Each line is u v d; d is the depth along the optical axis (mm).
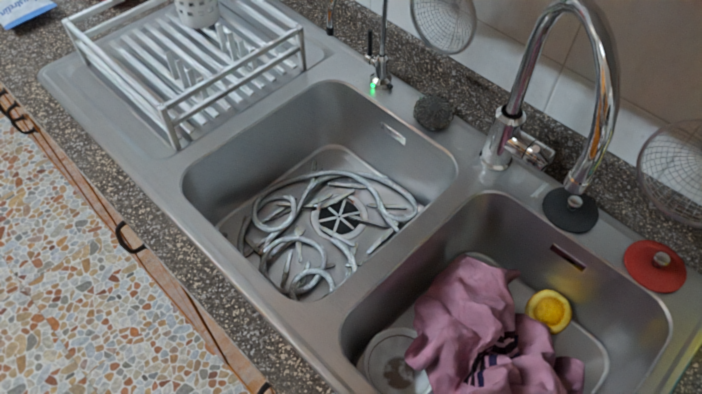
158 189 838
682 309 723
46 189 1953
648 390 659
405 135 947
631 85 729
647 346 752
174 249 776
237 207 1022
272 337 698
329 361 678
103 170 863
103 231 1847
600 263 776
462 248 955
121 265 1768
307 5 1134
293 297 891
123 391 1527
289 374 670
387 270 756
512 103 763
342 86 998
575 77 786
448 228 838
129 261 1778
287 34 920
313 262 957
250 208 1026
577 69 776
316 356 680
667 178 774
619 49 711
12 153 2054
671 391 658
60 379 1545
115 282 1731
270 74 974
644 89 718
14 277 1739
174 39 1069
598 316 843
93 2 1135
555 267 852
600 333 861
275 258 961
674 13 634
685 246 785
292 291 897
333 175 1061
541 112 864
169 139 909
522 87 735
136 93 884
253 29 1090
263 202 1023
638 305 767
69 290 1713
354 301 727
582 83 784
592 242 786
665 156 755
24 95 965
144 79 998
